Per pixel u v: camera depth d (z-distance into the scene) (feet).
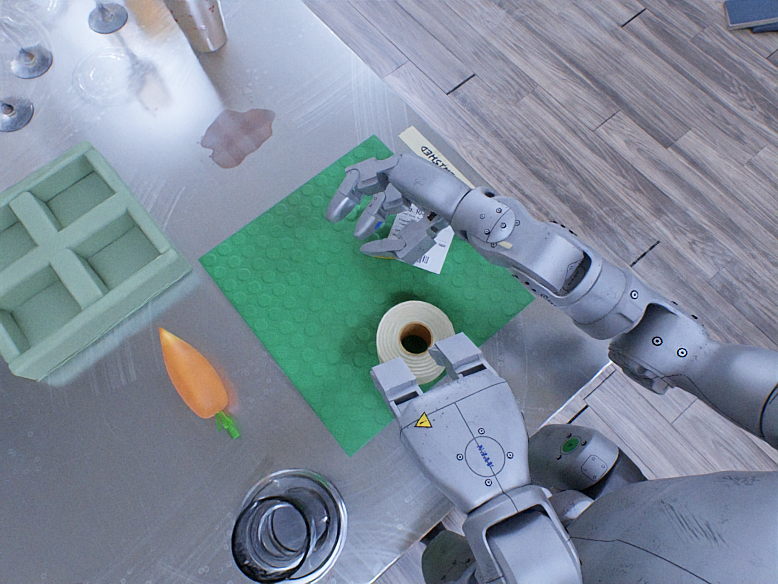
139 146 2.162
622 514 1.355
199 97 2.236
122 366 1.865
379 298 1.912
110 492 1.729
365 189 1.701
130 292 1.818
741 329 4.725
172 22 2.372
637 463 4.377
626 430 4.463
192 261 1.990
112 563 1.660
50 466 1.760
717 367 1.336
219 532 1.682
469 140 5.431
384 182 1.714
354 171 1.705
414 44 5.850
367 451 1.753
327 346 1.858
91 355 1.880
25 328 1.904
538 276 1.394
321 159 2.124
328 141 2.151
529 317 1.890
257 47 2.316
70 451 1.774
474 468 1.107
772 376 1.202
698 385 1.383
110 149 2.160
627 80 5.629
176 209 2.064
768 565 0.895
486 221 1.479
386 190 1.856
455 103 5.584
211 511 1.703
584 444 2.257
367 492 1.711
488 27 5.905
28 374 1.773
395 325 1.708
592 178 5.256
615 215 5.117
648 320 1.485
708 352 1.402
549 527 1.036
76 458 1.766
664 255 4.972
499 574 1.015
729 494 1.067
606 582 1.114
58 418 1.811
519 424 1.167
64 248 1.868
